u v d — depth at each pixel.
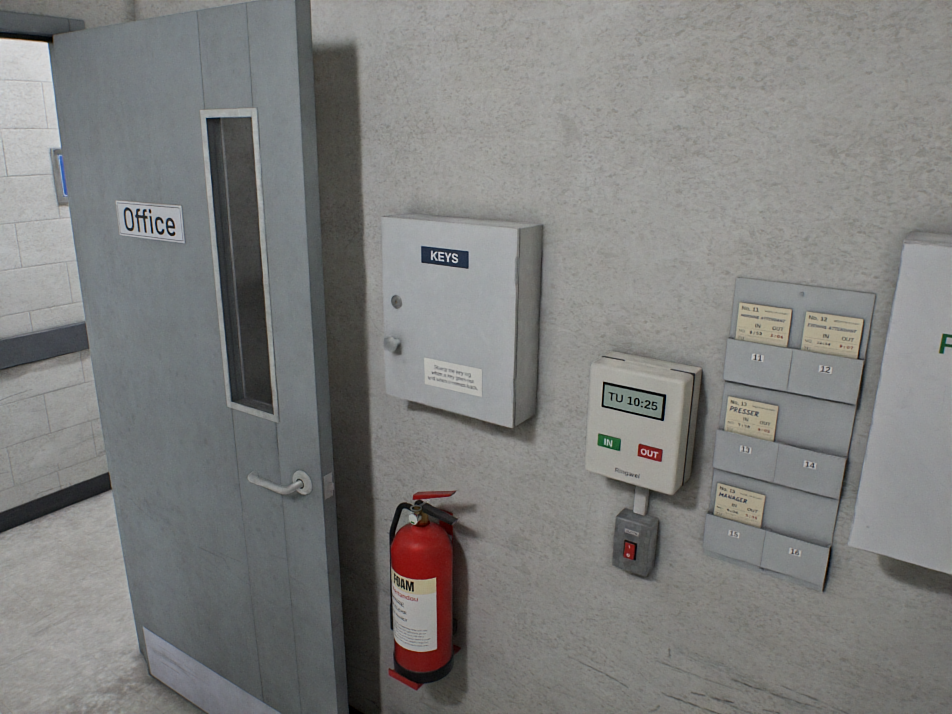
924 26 0.959
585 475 1.462
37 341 3.218
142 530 2.146
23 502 3.304
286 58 1.373
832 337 1.118
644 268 1.284
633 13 1.187
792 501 1.222
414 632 1.639
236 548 1.881
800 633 1.272
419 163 1.519
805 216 1.108
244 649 1.988
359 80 1.560
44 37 1.826
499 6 1.325
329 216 1.711
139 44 1.608
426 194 1.528
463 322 1.429
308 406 1.581
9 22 1.707
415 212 1.557
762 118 1.110
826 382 1.132
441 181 1.497
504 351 1.388
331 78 1.606
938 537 0.966
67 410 3.412
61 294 3.295
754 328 1.186
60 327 3.299
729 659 1.368
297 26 1.343
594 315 1.364
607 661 1.542
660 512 1.381
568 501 1.502
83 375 3.450
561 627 1.594
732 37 1.107
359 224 1.661
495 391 1.424
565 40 1.267
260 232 1.529
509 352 1.382
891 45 0.987
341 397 1.839
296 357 1.564
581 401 1.426
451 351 1.465
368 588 1.963
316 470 1.619
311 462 1.622
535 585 1.609
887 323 1.076
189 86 1.547
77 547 3.137
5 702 2.241
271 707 1.987
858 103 1.029
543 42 1.292
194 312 1.731
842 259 1.092
